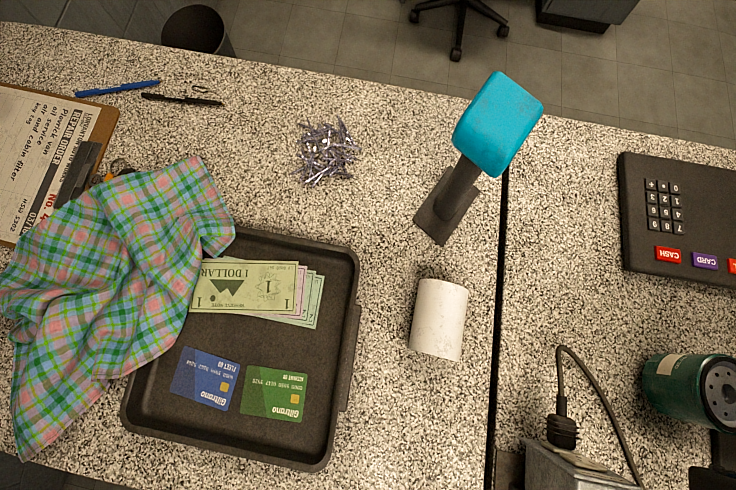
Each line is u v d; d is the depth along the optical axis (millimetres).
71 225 479
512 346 453
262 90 543
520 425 430
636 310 466
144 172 491
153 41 1367
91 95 537
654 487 414
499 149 319
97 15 1106
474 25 1750
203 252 475
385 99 541
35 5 912
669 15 1785
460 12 1640
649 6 1797
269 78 548
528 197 504
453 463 418
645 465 420
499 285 488
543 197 505
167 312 431
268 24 1735
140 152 514
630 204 484
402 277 473
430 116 535
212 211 483
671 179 494
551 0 1602
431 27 1743
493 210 499
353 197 501
